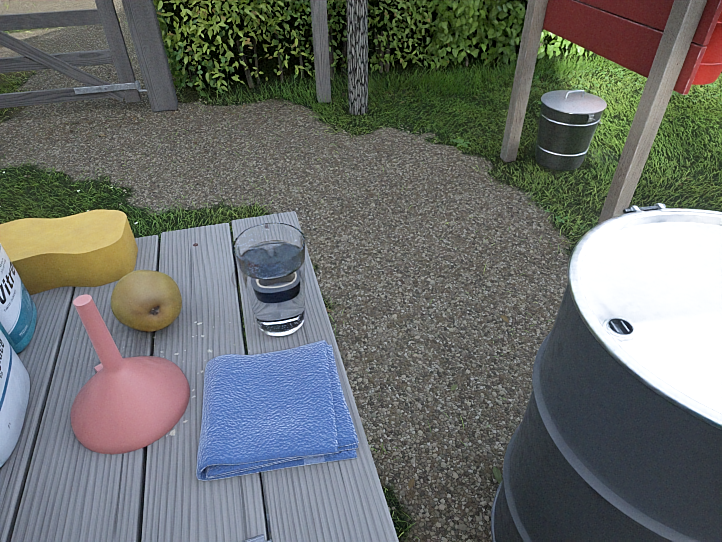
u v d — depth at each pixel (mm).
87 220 723
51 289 696
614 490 694
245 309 662
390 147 2702
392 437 1350
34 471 488
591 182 2366
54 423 530
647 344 639
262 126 2921
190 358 597
